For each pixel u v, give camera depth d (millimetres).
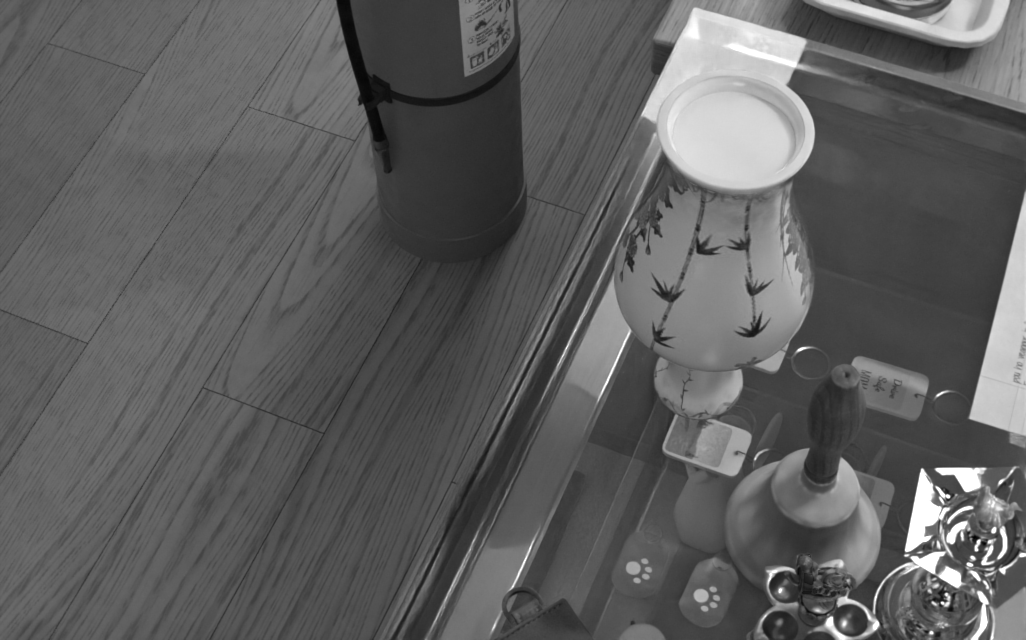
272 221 2137
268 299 2064
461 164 1918
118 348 2028
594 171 2168
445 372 1992
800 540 753
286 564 1849
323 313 2049
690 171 645
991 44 1048
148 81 2292
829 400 670
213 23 2354
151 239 2127
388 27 1721
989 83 1029
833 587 648
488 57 1786
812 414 684
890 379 1083
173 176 2188
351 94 2263
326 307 2054
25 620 1817
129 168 2199
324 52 2312
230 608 1819
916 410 1068
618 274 740
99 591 1836
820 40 1054
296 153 2204
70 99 2277
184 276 2090
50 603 1829
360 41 1795
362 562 1847
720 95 677
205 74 2295
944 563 673
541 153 2189
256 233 2126
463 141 1883
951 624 728
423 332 2027
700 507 1186
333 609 1815
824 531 745
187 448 1941
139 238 2128
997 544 692
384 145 1886
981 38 1011
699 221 672
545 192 2150
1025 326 861
